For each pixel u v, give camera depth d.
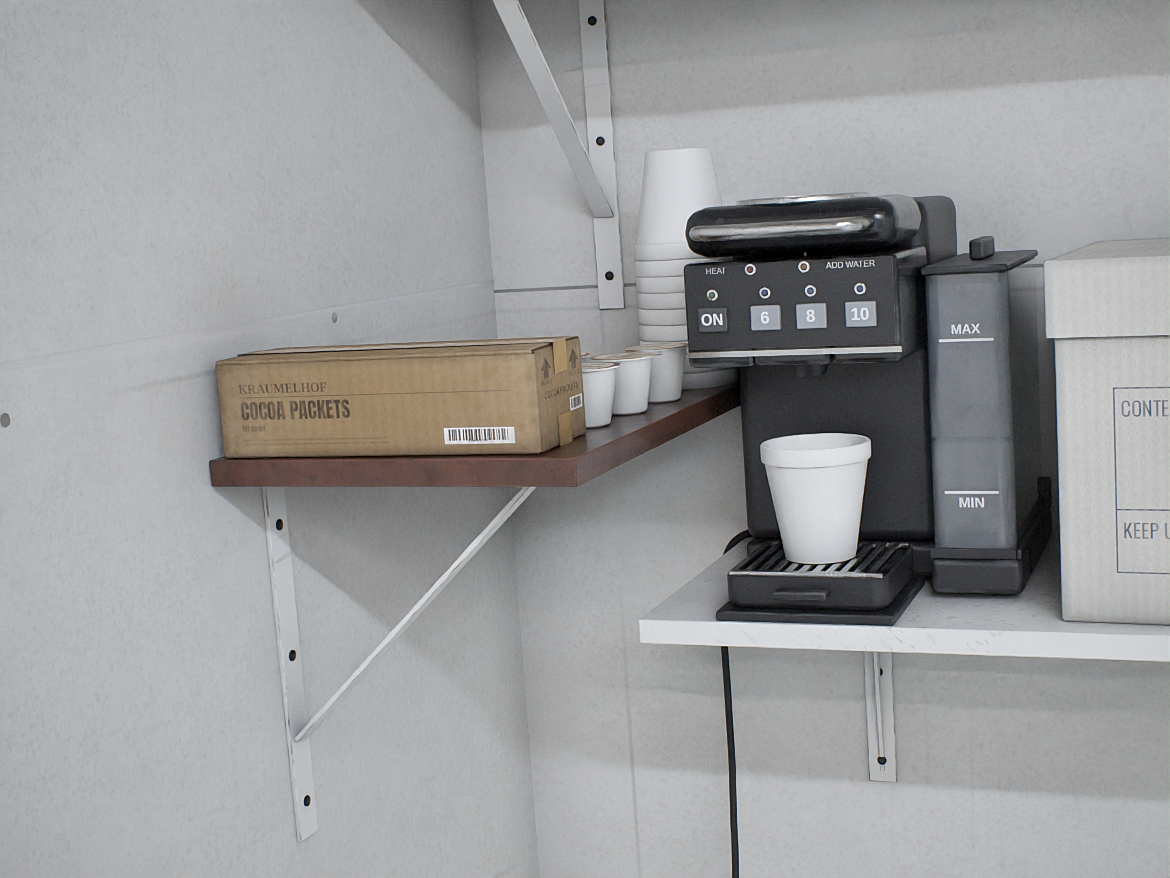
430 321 1.477
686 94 1.500
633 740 1.625
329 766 1.307
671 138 1.512
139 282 1.089
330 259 1.317
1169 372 1.122
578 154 1.474
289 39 1.263
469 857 1.538
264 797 1.221
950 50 1.408
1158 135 1.358
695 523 1.564
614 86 1.524
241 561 1.196
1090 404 1.148
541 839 1.681
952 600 1.262
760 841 1.592
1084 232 1.392
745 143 1.487
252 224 1.214
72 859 1.020
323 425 1.125
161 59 1.113
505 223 1.586
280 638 1.237
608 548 1.601
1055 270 1.138
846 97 1.447
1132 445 1.140
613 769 1.638
